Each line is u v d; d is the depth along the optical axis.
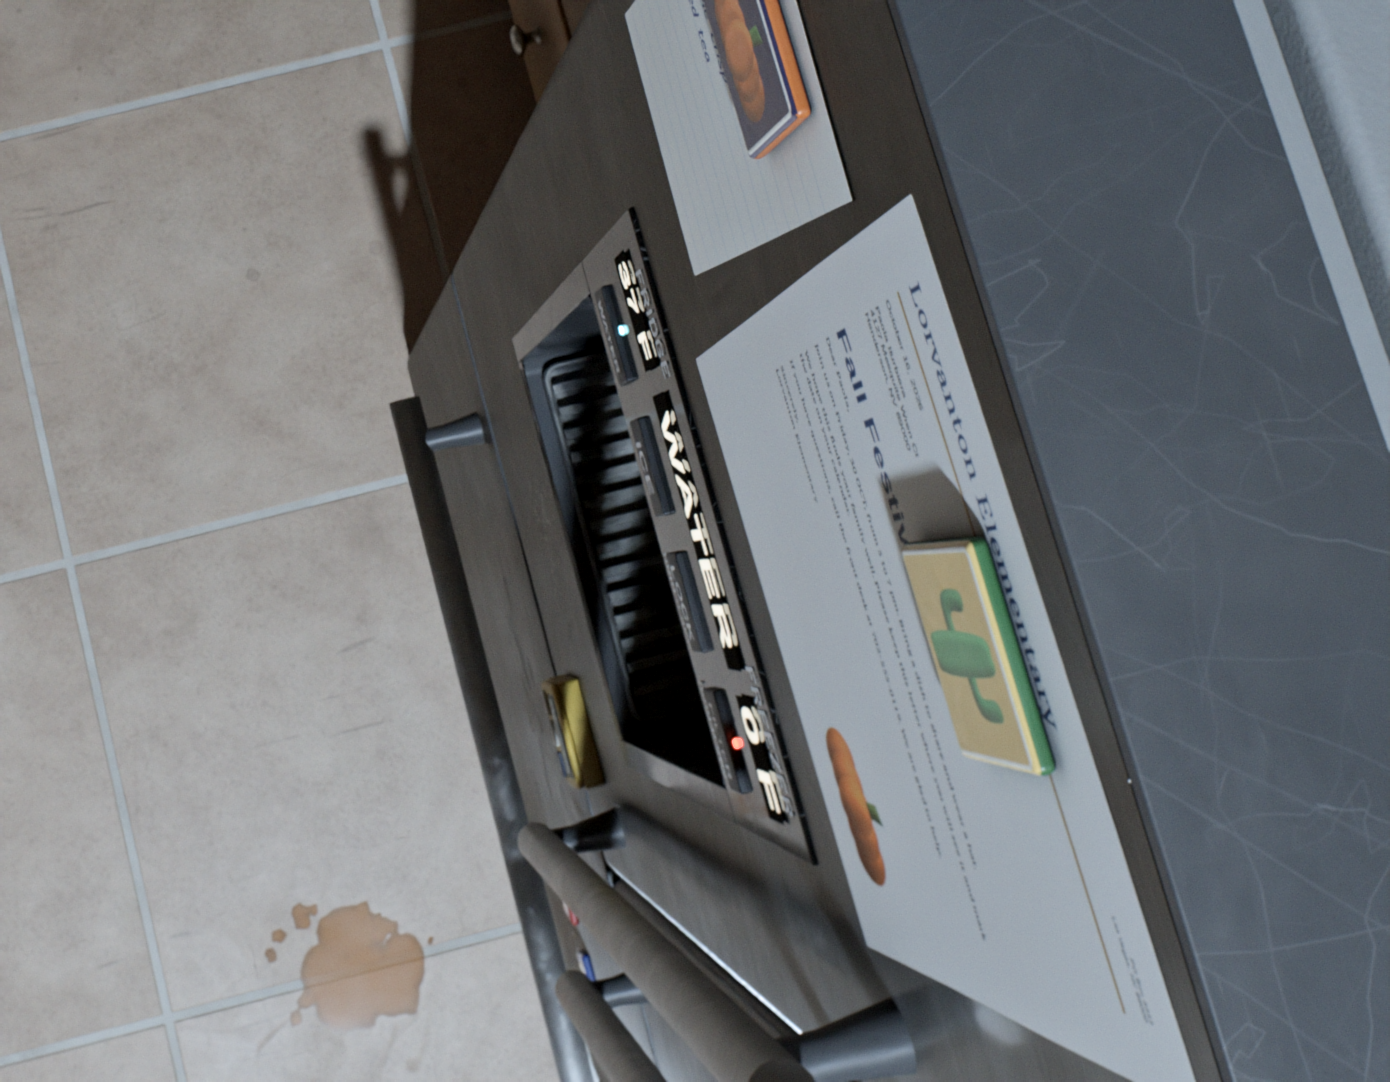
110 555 2.178
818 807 0.747
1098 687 0.452
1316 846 0.439
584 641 1.267
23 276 2.236
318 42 2.284
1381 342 0.464
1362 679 0.446
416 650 2.155
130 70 2.280
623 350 0.895
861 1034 0.697
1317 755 0.443
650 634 1.188
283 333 2.221
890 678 0.612
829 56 0.533
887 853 0.664
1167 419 0.457
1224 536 0.452
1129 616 0.449
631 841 1.271
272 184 2.253
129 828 2.123
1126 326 0.461
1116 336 0.461
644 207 0.799
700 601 0.861
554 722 1.362
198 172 2.257
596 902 1.024
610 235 0.867
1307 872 0.438
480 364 1.465
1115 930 0.476
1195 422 0.457
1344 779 0.442
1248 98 0.471
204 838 2.119
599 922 0.993
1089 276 0.463
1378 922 0.436
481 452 1.598
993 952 0.574
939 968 0.635
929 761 0.592
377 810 2.123
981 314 0.469
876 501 0.583
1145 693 0.445
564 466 1.219
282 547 2.177
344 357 2.215
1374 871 0.438
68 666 2.154
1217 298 0.462
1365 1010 0.432
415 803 2.124
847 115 0.530
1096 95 0.472
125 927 2.103
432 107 2.269
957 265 0.477
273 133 2.265
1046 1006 0.538
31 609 2.166
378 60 2.280
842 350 0.580
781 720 0.774
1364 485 0.454
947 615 0.523
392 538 2.177
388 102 2.270
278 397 2.208
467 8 2.291
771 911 0.881
